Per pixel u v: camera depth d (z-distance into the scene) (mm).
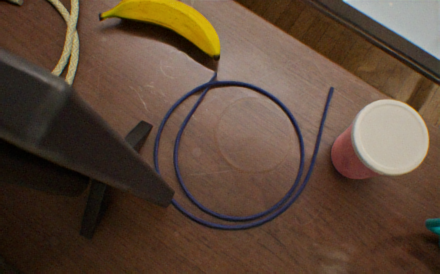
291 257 457
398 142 379
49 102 108
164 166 477
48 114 108
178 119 490
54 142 116
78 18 518
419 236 465
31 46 507
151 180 277
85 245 454
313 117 495
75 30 506
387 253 460
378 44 571
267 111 495
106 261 450
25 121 106
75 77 499
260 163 480
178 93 498
